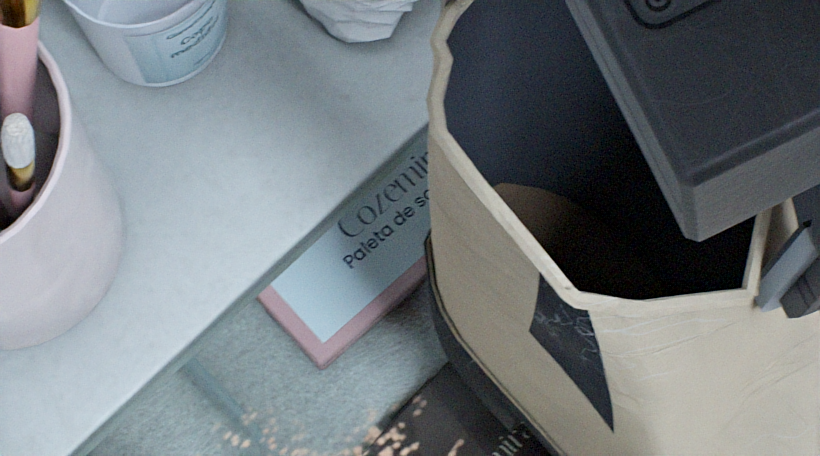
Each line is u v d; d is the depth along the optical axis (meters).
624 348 0.350
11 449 0.514
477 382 0.502
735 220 0.206
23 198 0.445
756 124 0.186
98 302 0.531
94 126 0.553
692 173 0.186
